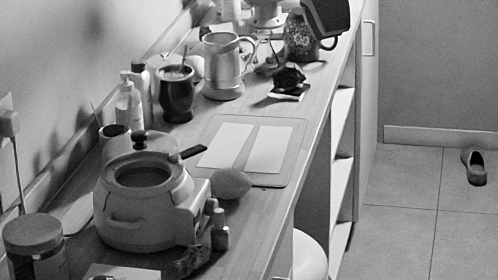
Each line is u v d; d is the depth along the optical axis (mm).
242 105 2004
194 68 2128
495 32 3122
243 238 1512
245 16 2491
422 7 3223
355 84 2664
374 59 3002
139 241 1487
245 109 1982
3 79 1580
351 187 2760
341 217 2814
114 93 2017
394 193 3123
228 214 1591
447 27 3204
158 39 2296
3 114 1555
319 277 1989
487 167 3165
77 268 1502
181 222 1475
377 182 3214
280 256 1572
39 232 1401
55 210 1691
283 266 1608
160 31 2329
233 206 1614
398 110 3411
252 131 1873
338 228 2780
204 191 1522
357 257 2804
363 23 2626
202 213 1515
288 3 2481
